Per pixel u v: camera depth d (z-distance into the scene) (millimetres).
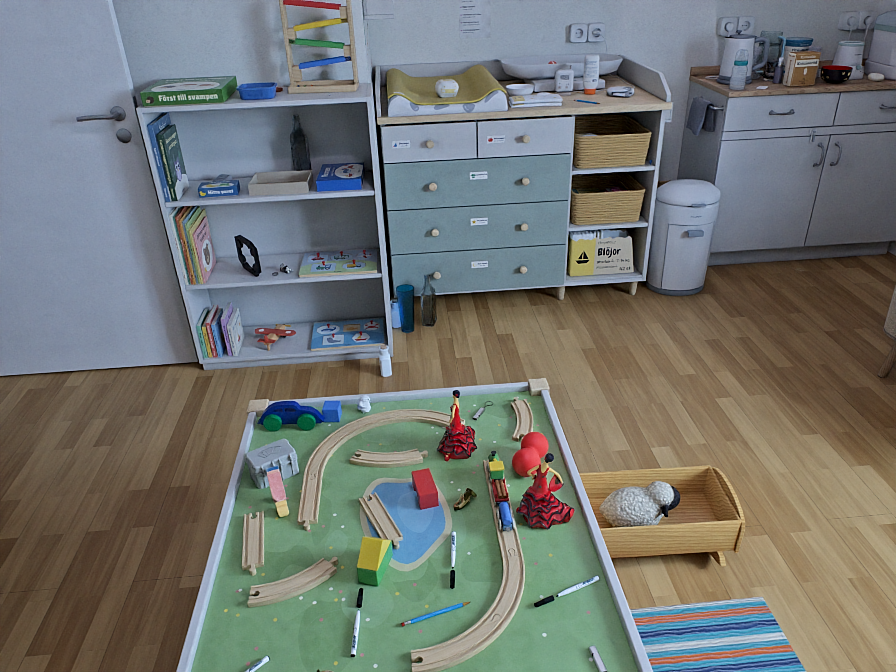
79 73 2310
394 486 1522
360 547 1371
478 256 3089
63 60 2286
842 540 1946
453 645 1160
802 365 2735
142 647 1718
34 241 2577
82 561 1968
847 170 3318
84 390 2742
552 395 2610
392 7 2570
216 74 2538
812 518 2023
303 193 2508
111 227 2576
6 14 2207
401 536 1379
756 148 3224
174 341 2832
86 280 2670
